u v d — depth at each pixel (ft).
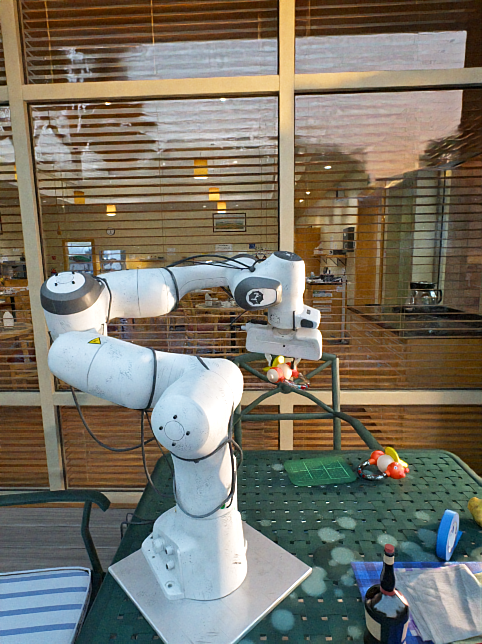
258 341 3.313
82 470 7.355
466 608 2.032
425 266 11.744
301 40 6.018
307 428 7.059
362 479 3.358
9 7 5.670
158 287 2.714
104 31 6.160
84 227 45.585
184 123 6.366
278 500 3.089
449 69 5.575
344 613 2.097
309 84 5.680
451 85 5.645
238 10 9.224
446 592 2.134
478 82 5.588
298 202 29.885
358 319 10.704
